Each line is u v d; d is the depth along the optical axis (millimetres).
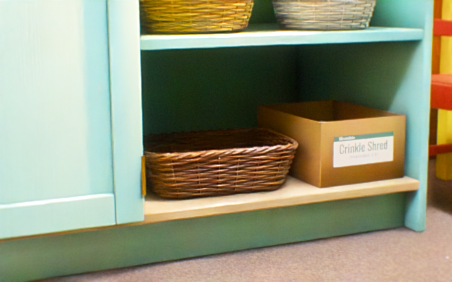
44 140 1206
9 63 1167
